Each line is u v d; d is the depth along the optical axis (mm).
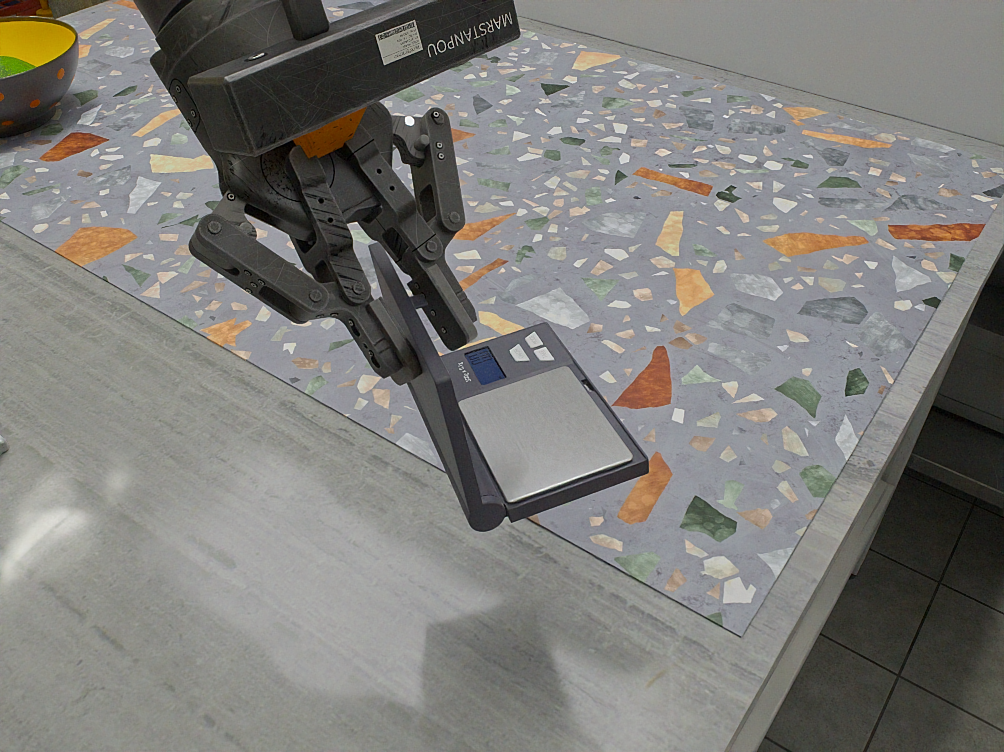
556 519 582
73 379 688
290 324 735
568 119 1015
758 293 767
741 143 972
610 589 544
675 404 663
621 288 772
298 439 640
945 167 935
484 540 573
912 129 1005
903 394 675
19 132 991
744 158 947
